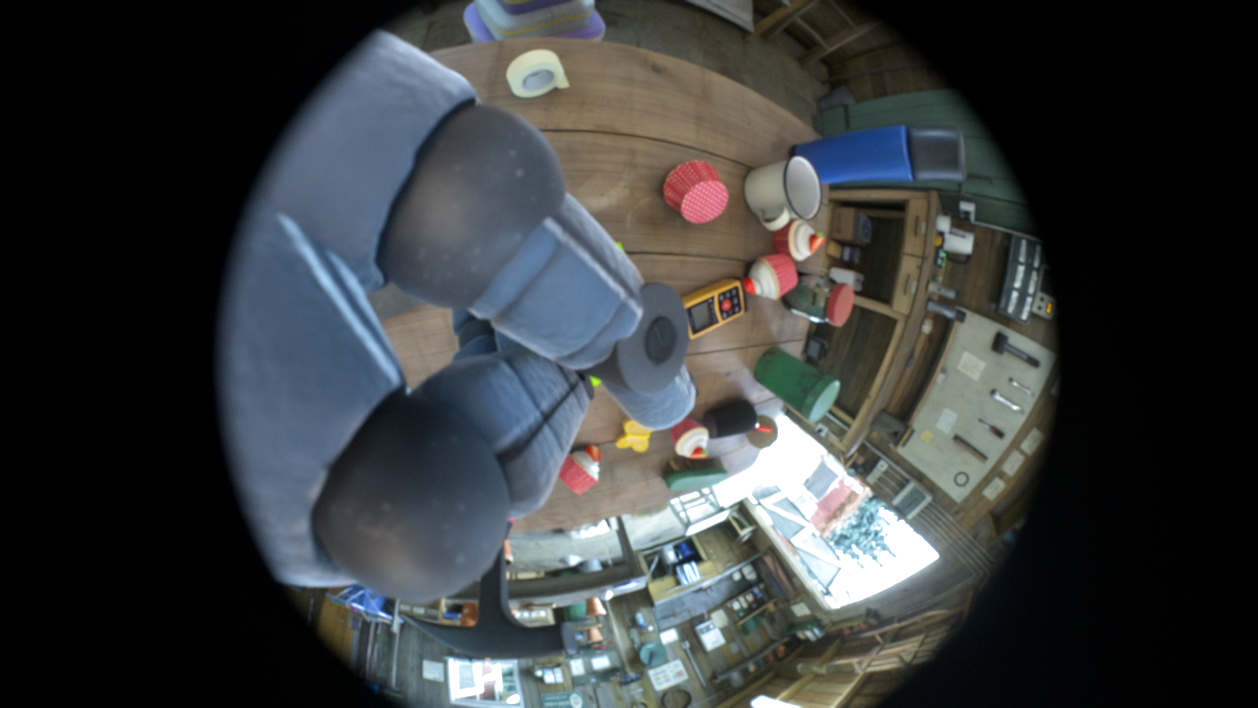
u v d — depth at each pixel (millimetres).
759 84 676
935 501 613
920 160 80
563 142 175
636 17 370
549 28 183
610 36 428
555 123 161
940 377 684
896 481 959
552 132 166
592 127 174
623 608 2107
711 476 459
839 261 1263
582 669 1281
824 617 1150
